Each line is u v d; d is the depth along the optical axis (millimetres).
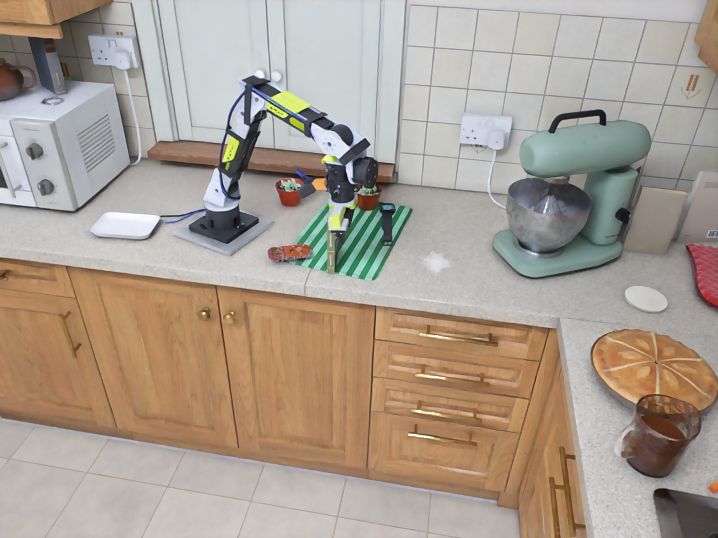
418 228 1752
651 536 972
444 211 1840
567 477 1188
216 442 2013
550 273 1548
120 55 1836
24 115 1637
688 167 1788
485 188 1940
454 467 1885
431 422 1775
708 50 1487
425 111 1830
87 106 1753
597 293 1513
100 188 1870
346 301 1520
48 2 1533
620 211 1554
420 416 1768
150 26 1820
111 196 1863
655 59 1636
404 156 1926
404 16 1679
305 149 1985
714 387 1174
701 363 1230
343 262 1590
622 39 1622
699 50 1605
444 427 1777
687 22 1575
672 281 1564
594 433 1143
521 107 1773
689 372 1193
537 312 1443
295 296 1589
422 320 1567
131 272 1591
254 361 1769
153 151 1977
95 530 1921
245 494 2042
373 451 1897
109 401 1987
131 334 1786
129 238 1659
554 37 1649
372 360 1680
